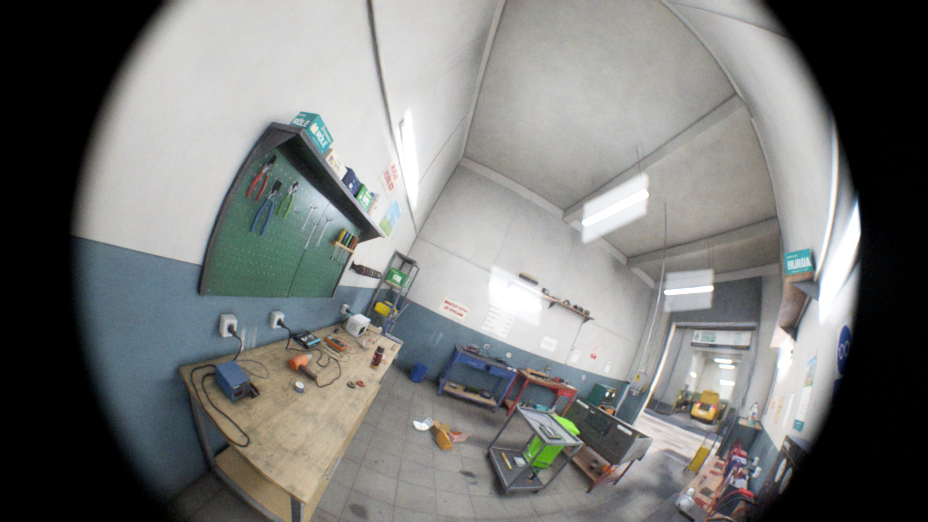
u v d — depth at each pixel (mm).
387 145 1343
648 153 1974
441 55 1094
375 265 2454
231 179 338
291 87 369
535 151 3396
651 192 2537
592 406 2083
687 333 6118
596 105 1888
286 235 761
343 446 997
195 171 171
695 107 791
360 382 1117
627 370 4346
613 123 1975
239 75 143
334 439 525
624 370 4332
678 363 5854
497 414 3293
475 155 4303
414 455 1469
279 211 624
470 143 3982
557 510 817
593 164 2916
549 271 4376
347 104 718
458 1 631
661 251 3517
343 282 1722
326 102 588
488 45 1630
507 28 1363
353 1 240
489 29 1308
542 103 2353
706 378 5614
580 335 4282
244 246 500
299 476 236
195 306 263
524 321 4163
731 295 1737
